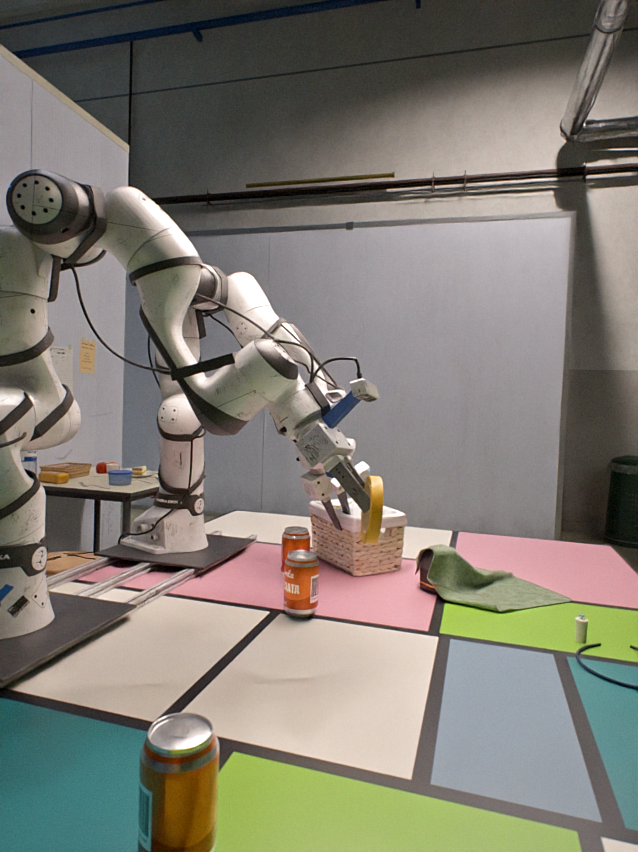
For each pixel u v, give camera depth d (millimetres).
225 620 1009
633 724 714
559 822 538
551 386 4943
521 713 731
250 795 560
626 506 5125
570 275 4874
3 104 2872
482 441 5111
